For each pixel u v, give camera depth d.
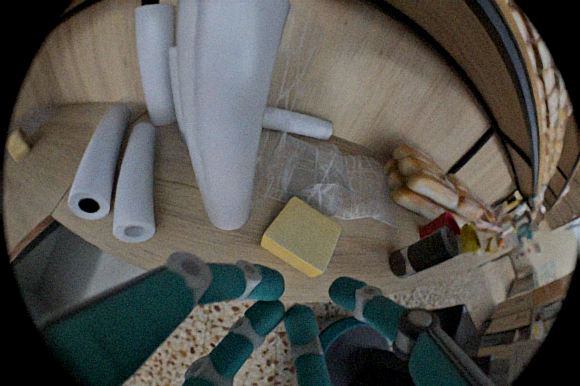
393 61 0.316
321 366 0.051
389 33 0.255
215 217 0.203
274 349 0.681
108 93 0.324
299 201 0.256
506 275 1.858
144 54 0.180
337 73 0.375
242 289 0.060
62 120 0.202
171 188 0.245
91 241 0.128
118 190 0.148
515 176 0.484
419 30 0.198
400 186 0.395
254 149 0.141
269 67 0.086
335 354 0.552
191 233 0.212
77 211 0.112
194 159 0.126
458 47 0.157
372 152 0.566
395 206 0.398
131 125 0.307
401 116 0.453
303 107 0.472
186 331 0.596
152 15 0.123
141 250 0.165
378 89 0.395
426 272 0.282
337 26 0.268
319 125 0.437
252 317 0.070
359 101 0.437
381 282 0.245
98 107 0.311
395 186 0.431
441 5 0.082
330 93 0.428
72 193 0.096
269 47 0.072
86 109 0.283
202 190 0.162
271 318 0.072
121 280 0.488
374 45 0.292
